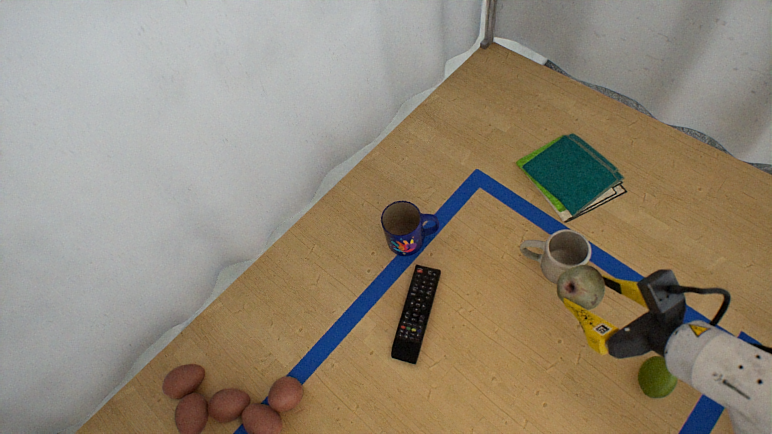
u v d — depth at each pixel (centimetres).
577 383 89.4
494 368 92.4
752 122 100.6
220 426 93.1
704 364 57.9
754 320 91.2
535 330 95.0
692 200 104.6
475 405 89.6
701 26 93.9
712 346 58.3
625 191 107.3
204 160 83.8
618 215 104.9
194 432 89.3
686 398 86.1
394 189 114.9
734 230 100.2
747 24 88.4
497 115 122.1
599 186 106.7
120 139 71.3
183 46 71.0
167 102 72.4
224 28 73.0
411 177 116.0
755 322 91.0
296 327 101.1
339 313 101.4
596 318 71.3
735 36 91.1
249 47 78.9
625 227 103.3
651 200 105.7
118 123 69.2
